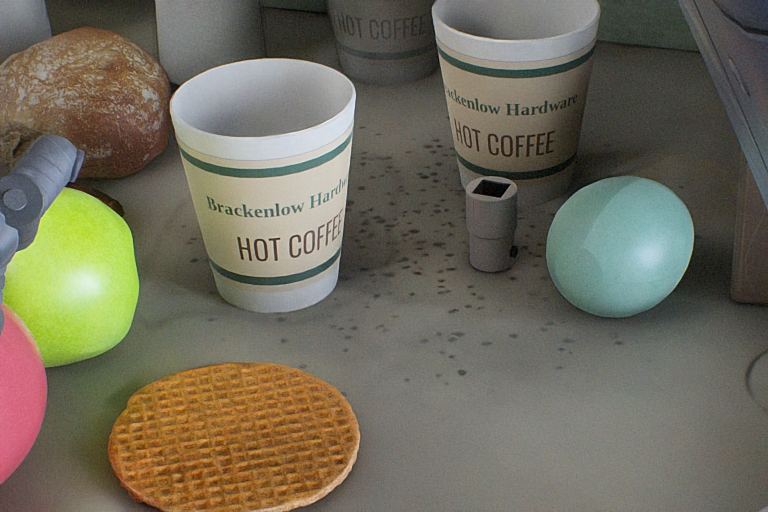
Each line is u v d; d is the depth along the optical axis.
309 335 0.728
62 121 0.832
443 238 0.794
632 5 0.960
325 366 0.707
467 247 0.786
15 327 0.610
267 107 0.760
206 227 0.731
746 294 0.730
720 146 0.864
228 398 0.679
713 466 0.640
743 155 0.698
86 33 0.860
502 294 0.750
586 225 0.695
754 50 0.132
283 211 0.709
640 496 0.626
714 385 0.685
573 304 0.716
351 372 0.703
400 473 0.644
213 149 0.694
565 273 0.700
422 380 0.696
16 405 0.596
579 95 0.794
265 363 0.699
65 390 0.698
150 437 0.658
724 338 0.714
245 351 0.719
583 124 0.890
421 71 0.942
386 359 0.710
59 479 0.647
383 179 0.845
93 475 0.649
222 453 0.649
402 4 0.908
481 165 0.809
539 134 0.792
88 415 0.683
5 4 0.936
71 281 0.668
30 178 0.480
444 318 0.735
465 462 0.648
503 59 0.765
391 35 0.920
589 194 0.707
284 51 0.984
